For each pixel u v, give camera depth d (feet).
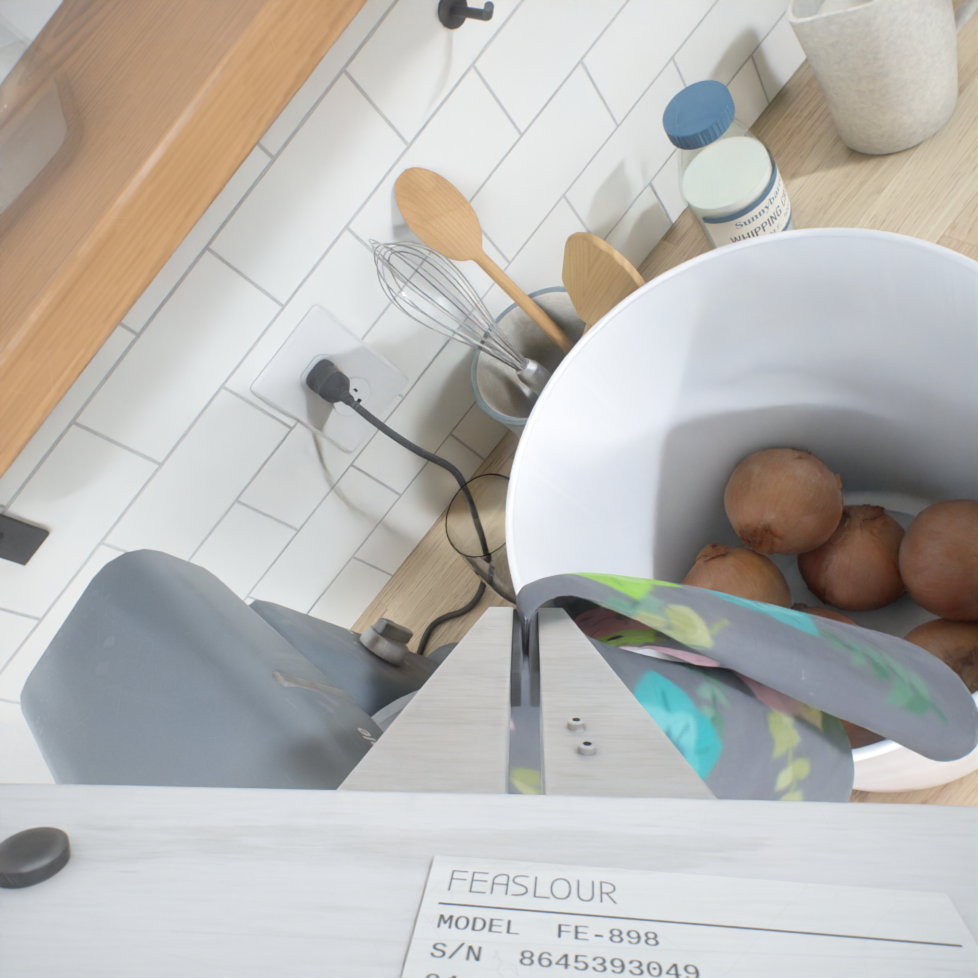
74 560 2.050
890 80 2.161
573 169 2.356
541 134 2.229
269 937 0.204
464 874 0.225
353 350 2.209
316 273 2.042
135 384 1.912
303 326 2.083
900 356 1.503
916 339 1.427
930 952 0.197
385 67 1.880
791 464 1.754
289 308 2.048
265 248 1.931
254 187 1.843
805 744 0.785
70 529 2.001
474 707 0.448
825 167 2.503
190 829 0.246
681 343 1.562
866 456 1.912
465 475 2.748
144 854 0.235
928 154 2.342
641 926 0.206
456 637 2.566
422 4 1.856
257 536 2.356
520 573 1.376
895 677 0.764
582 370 1.499
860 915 0.209
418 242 2.173
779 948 0.198
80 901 0.217
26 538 1.928
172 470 2.085
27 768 2.333
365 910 0.213
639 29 2.243
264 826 0.247
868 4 1.986
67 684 1.526
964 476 1.757
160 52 1.151
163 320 1.874
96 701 1.460
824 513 1.736
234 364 2.036
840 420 1.796
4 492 1.859
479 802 0.258
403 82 1.923
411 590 2.728
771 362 1.638
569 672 0.494
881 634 0.872
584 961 0.195
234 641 1.416
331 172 1.932
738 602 0.749
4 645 2.055
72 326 1.084
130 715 1.395
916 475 1.904
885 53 2.093
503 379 2.355
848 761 0.834
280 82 1.082
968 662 1.598
